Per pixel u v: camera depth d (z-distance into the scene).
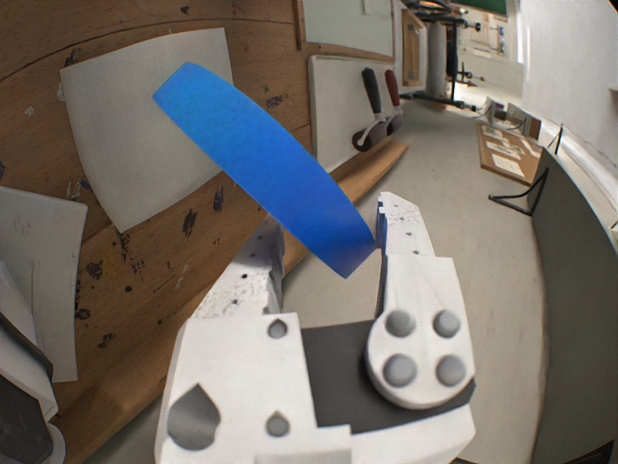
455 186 0.539
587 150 0.854
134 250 0.201
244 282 0.072
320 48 0.284
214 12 0.160
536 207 0.392
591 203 0.164
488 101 1.385
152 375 0.202
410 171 0.610
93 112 0.128
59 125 0.110
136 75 0.141
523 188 0.530
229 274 0.076
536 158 0.741
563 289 0.205
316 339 0.052
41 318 0.125
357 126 0.469
